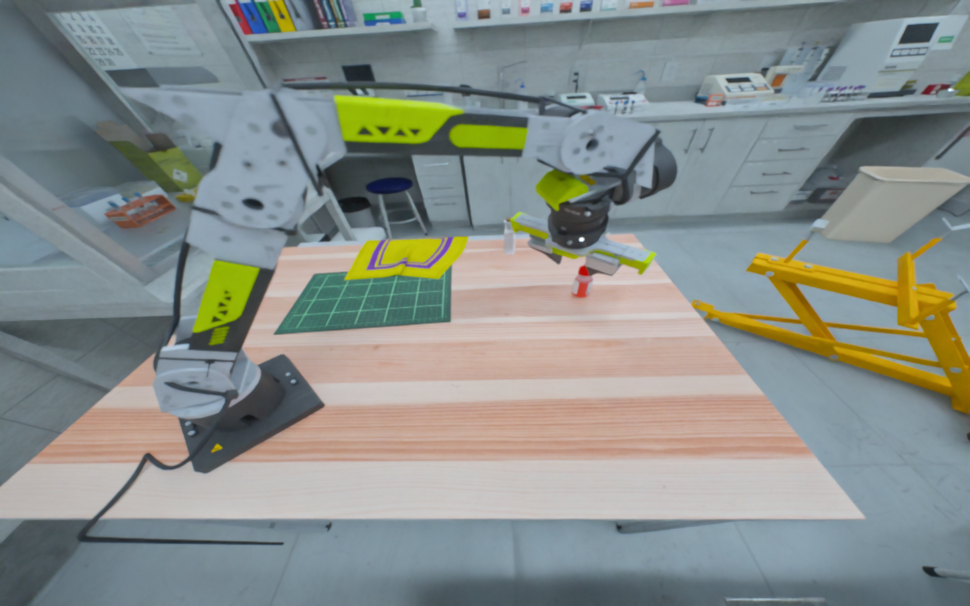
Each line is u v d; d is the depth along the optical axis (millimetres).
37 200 505
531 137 234
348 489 339
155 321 1290
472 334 523
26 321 941
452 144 218
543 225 413
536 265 686
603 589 783
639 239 2232
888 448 1015
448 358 483
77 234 557
